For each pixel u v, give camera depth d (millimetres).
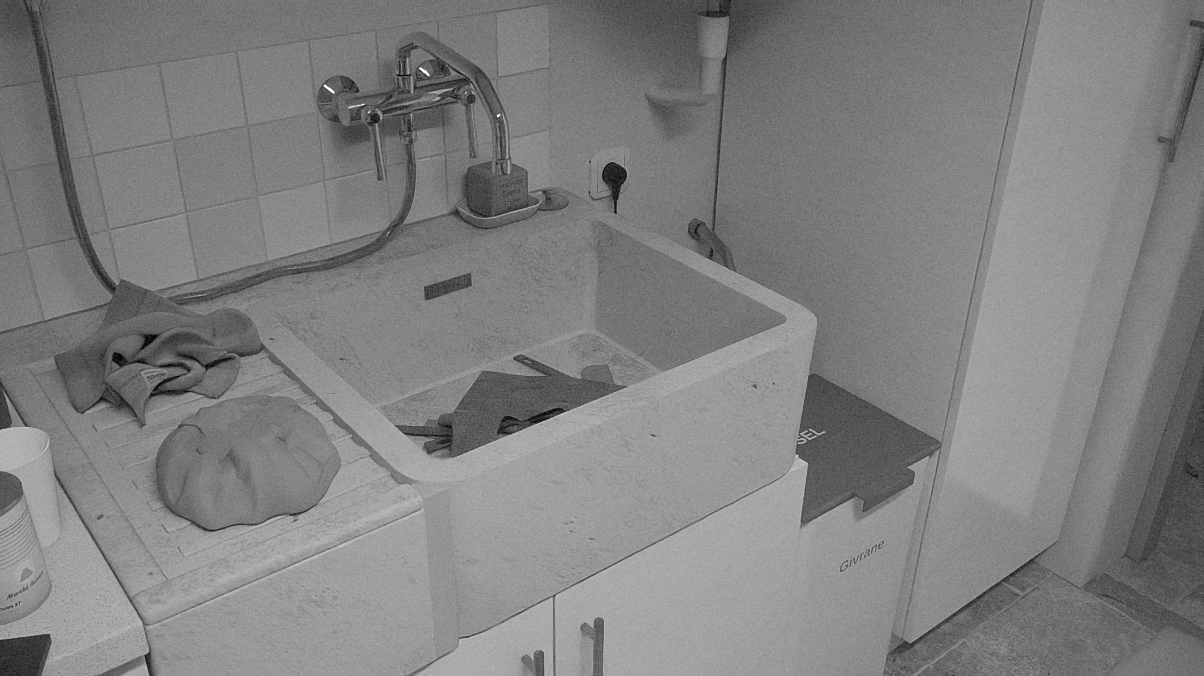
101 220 1398
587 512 1277
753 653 1679
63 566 1001
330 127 1545
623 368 1711
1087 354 2018
